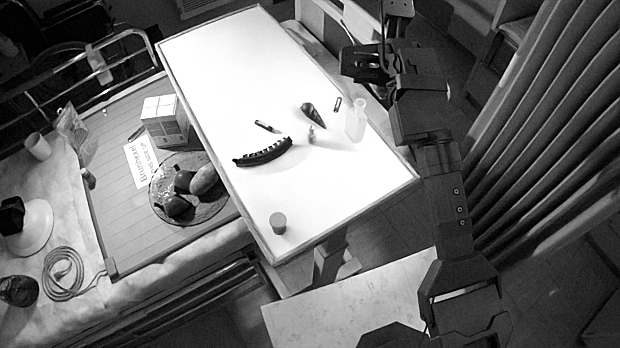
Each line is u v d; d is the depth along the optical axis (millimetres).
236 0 2495
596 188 655
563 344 1413
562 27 601
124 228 1024
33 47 1605
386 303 782
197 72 992
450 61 2409
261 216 769
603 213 604
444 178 382
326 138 877
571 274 1605
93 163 1142
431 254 843
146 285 950
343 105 932
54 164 1141
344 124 900
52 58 1908
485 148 1027
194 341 1449
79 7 1580
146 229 1026
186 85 965
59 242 988
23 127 2060
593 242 1673
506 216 952
